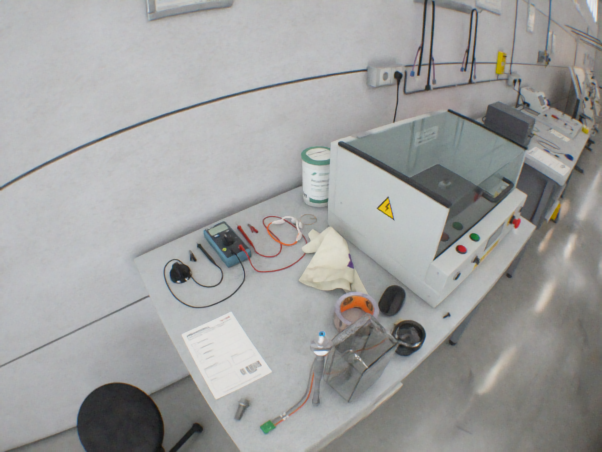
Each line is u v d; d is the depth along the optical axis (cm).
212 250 105.0
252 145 112.7
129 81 75.8
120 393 90.9
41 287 85.4
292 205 122.6
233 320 84.5
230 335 80.9
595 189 302.4
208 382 70.3
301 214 118.5
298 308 87.6
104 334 111.7
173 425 135.2
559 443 103.4
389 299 85.2
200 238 109.5
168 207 104.8
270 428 61.2
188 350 77.0
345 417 63.6
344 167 94.7
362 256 102.1
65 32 56.2
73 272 92.0
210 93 93.1
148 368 136.8
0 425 87.9
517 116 160.9
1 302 75.6
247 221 116.0
